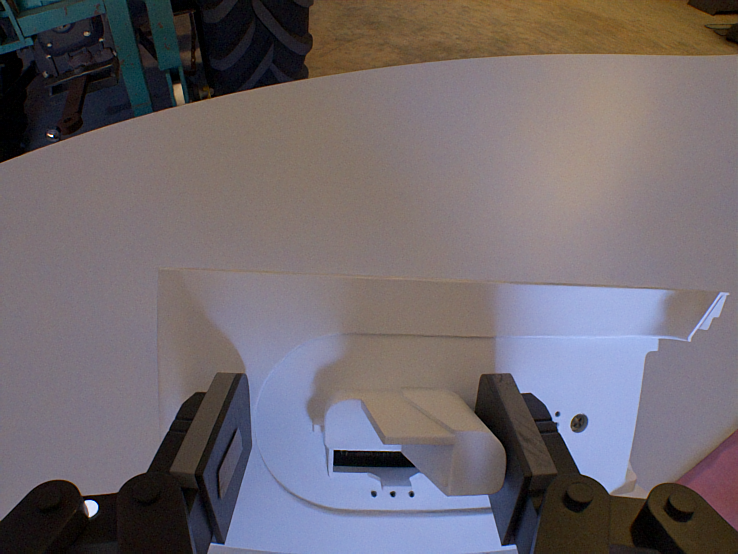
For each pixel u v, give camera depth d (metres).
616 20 3.280
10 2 0.742
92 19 1.145
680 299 0.113
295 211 0.268
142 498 0.065
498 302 0.114
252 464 0.113
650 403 0.193
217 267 0.240
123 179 0.285
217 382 0.102
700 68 0.479
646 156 0.325
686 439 0.180
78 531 0.061
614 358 0.117
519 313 0.114
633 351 0.117
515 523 0.079
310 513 0.113
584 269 0.246
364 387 0.115
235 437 0.096
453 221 0.266
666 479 0.168
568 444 0.116
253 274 0.112
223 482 0.085
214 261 0.242
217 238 0.253
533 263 0.248
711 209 0.289
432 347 0.115
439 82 0.373
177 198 0.273
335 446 0.106
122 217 0.263
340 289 0.113
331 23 2.671
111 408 0.187
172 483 0.071
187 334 0.112
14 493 0.155
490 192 0.284
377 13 2.815
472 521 0.114
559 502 0.066
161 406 0.117
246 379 0.110
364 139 0.315
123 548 0.056
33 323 0.212
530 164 0.305
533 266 0.247
